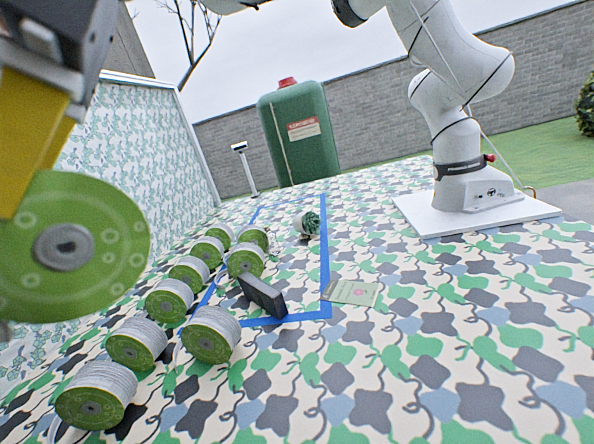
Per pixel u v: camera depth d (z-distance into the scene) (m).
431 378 0.362
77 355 0.630
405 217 0.804
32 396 0.543
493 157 0.685
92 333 0.701
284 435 0.346
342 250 0.744
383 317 0.483
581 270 0.459
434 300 0.487
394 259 0.638
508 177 0.701
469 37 0.569
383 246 0.705
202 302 0.694
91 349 0.637
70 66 0.154
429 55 0.595
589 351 0.340
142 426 0.414
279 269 0.742
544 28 4.171
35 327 0.644
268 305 0.558
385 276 0.588
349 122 5.104
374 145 5.215
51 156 0.195
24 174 0.148
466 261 0.561
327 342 0.465
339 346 0.451
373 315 0.494
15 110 0.140
